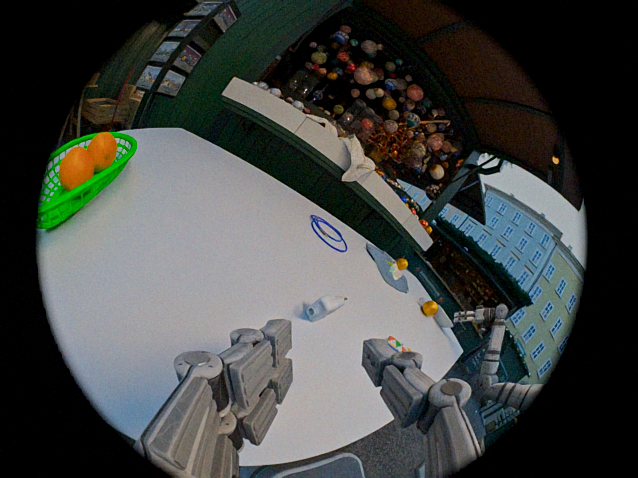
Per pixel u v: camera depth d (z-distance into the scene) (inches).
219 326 4.33
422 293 32.26
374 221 46.07
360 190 29.45
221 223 8.29
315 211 23.19
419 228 35.89
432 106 33.42
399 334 11.04
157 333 2.68
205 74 18.44
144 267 3.60
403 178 126.24
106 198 3.13
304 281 9.28
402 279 23.93
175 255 4.94
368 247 26.32
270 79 58.87
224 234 7.83
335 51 46.61
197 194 8.55
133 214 4.23
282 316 6.39
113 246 2.84
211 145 17.72
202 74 18.26
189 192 8.11
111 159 3.15
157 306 3.22
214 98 23.12
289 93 36.56
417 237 37.46
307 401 3.75
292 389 3.93
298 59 63.80
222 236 7.62
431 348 12.57
